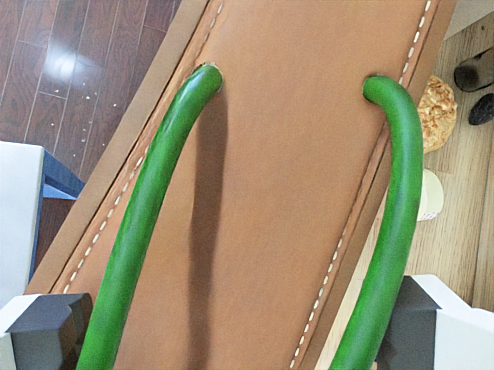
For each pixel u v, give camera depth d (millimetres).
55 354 80
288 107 104
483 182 528
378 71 107
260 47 101
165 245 107
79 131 1279
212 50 101
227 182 106
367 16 103
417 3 105
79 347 91
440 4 110
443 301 82
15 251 528
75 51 1294
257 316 114
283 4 100
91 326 76
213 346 114
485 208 520
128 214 80
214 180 105
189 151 103
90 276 107
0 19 1252
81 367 75
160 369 113
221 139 104
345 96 106
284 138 105
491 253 499
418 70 113
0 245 524
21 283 527
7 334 78
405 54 108
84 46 1301
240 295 112
